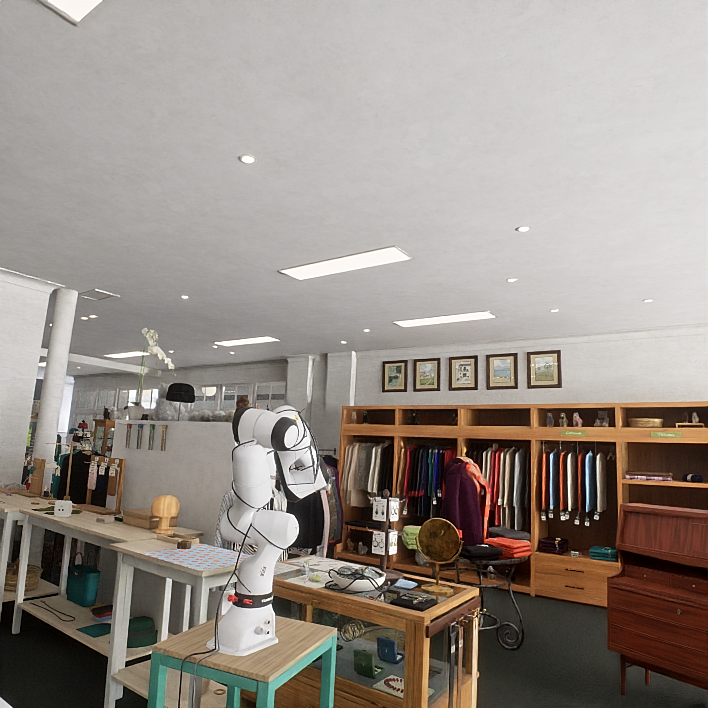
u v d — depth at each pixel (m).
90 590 3.690
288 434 1.496
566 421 5.660
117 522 3.480
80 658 3.276
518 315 5.678
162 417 4.149
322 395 8.596
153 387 11.792
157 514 3.168
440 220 3.457
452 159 2.722
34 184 3.185
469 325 6.234
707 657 2.718
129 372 11.240
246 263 4.477
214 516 3.395
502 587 5.617
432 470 6.517
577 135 2.443
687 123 2.284
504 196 3.083
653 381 5.837
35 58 2.077
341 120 2.441
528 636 4.180
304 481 1.817
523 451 5.995
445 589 1.998
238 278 4.897
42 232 3.963
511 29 1.840
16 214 3.643
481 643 3.991
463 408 6.271
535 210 3.234
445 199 3.164
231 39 1.959
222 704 2.416
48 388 5.291
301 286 5.050
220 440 3.489
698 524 3.023
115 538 2.968
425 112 2.349
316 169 2.895
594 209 3.169
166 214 3.563
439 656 3.698
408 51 1.982
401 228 3.616
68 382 15.736
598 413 5.913
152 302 5.905
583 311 5.385
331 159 2.785
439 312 5.729
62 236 4.032
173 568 2.492
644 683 3.293
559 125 2.377
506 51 1.948
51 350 5.365
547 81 2.095
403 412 6.895
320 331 6.970
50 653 3.308
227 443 3.444
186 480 3.620
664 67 1.959
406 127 2.469
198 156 2.810
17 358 5.046
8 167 2.981
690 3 1.656
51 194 3.316
